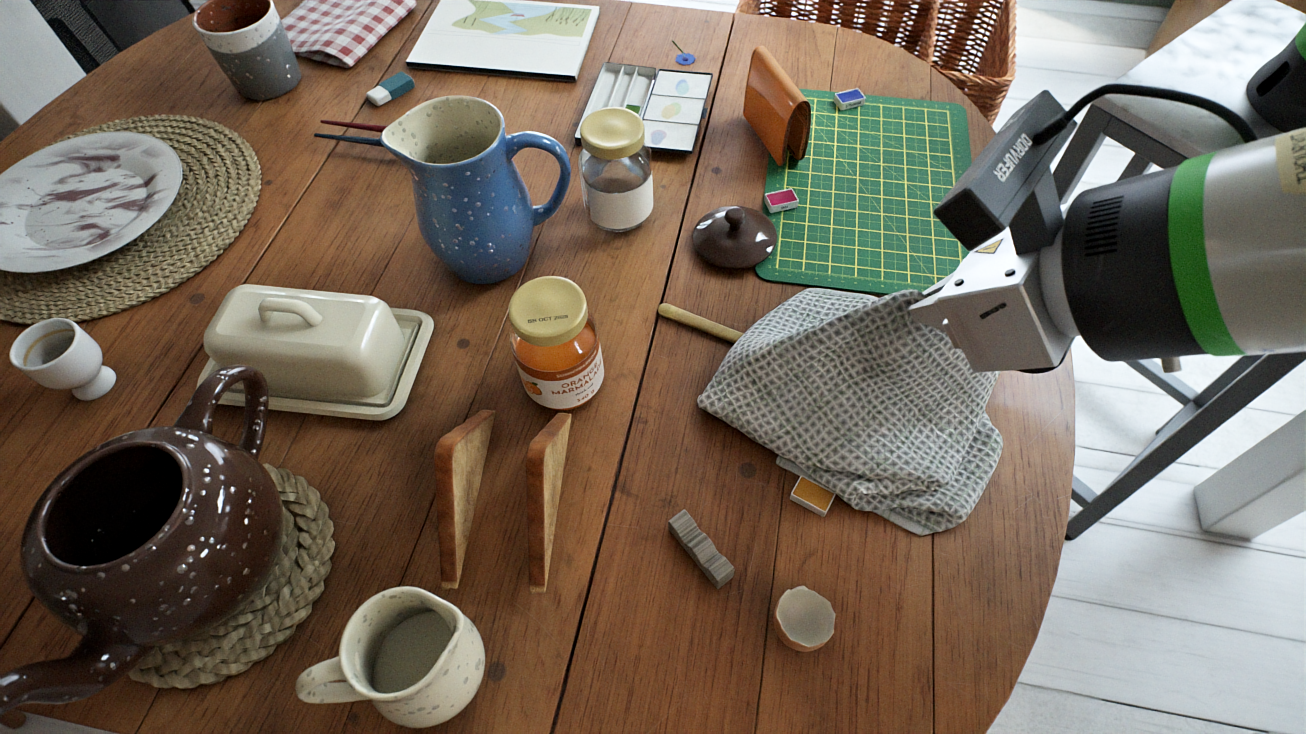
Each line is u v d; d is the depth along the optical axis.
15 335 0.671
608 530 0.567
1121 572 1.303
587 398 0.616
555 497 0.557
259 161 0.800
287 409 0.614
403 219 0.751
